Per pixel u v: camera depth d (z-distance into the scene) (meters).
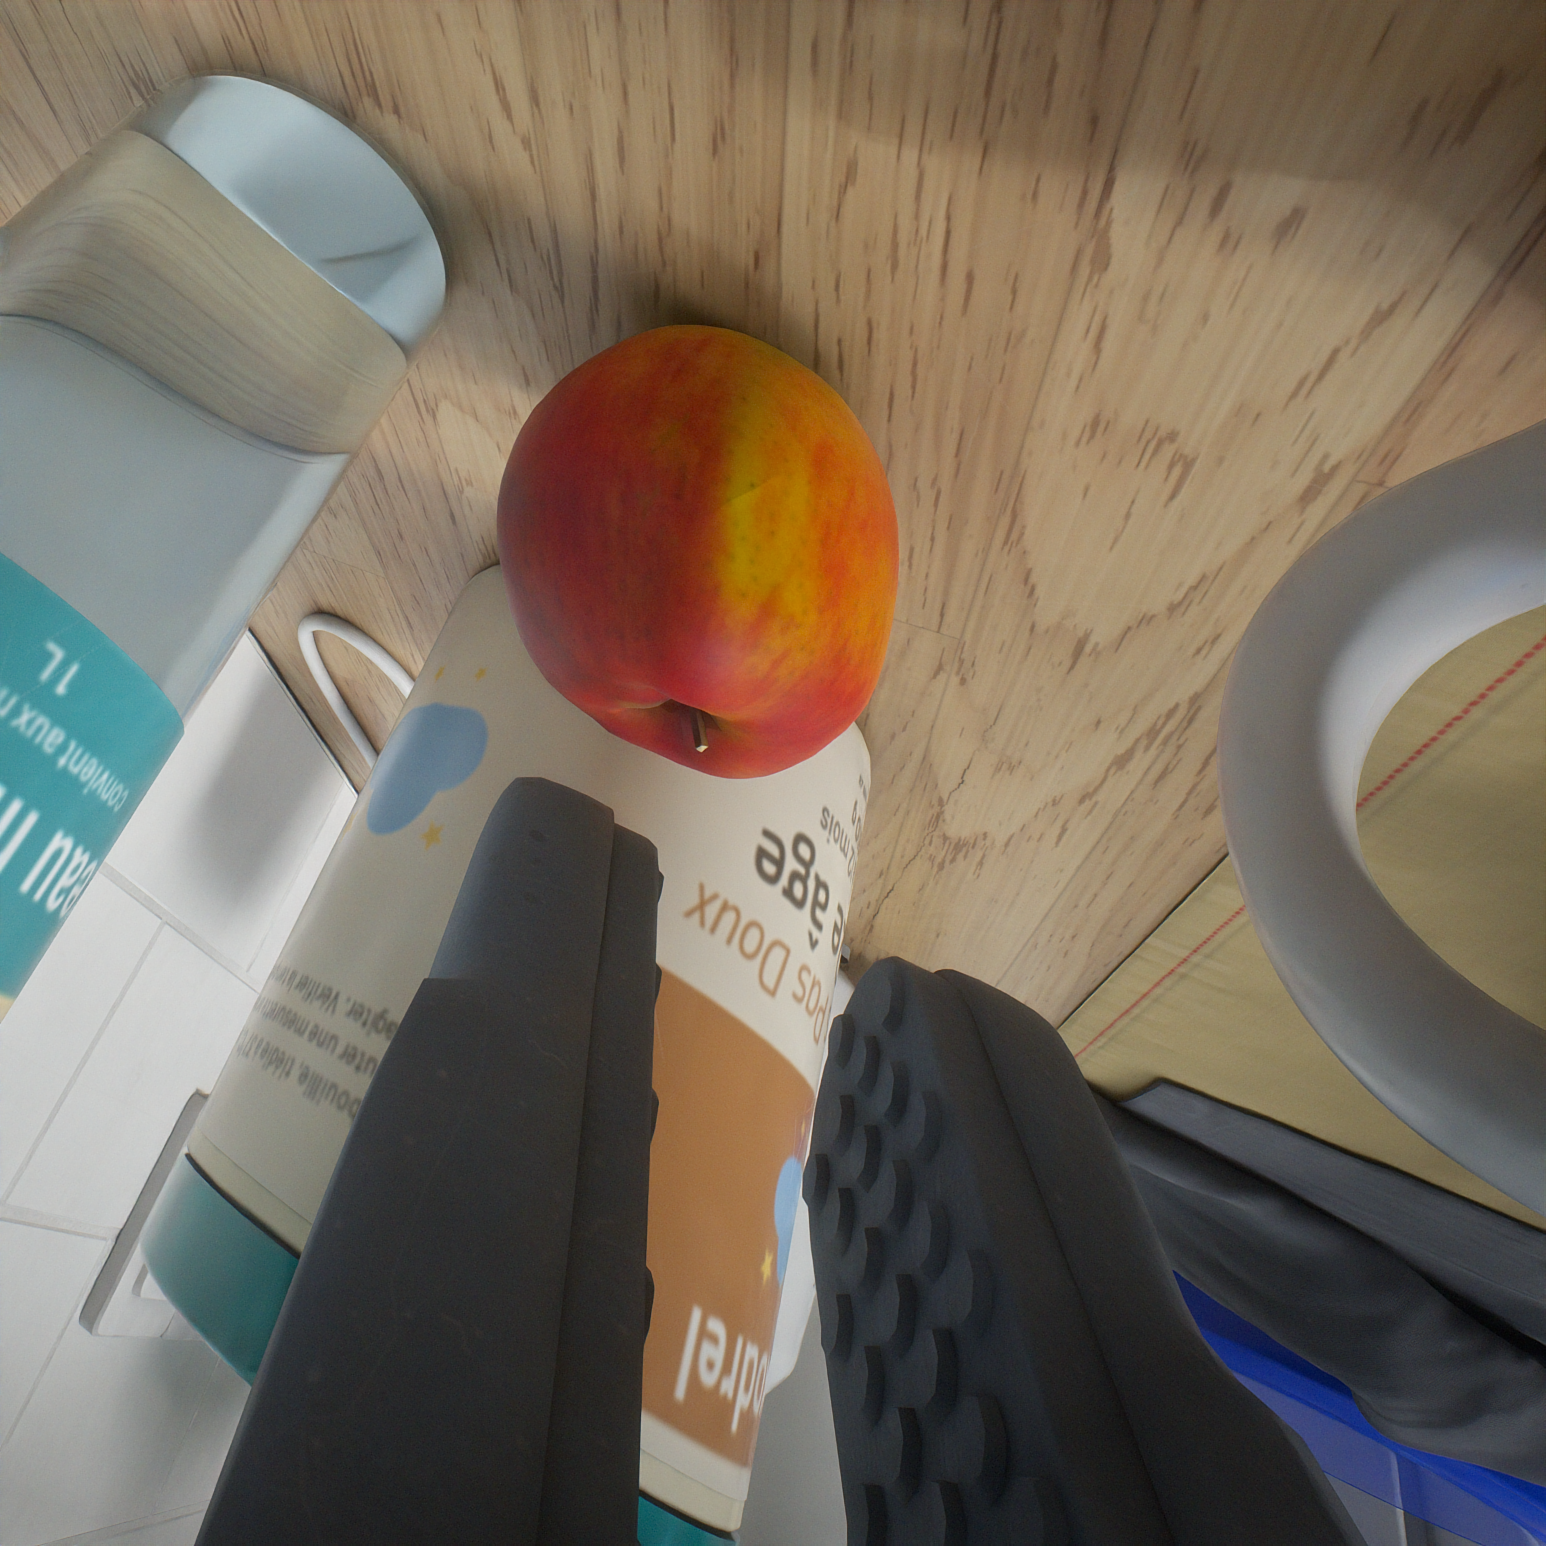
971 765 0.247
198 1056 0.460
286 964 0.223
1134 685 0.198
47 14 0.205
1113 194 0.131
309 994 0.208
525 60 0.159
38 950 0.127
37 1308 0.386
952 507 0.186
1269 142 0.118
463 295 0.208
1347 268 0.124
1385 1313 0.322
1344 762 0.082
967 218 0.143
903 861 0.304
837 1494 0.402
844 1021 0.064
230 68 0.191
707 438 0.142
